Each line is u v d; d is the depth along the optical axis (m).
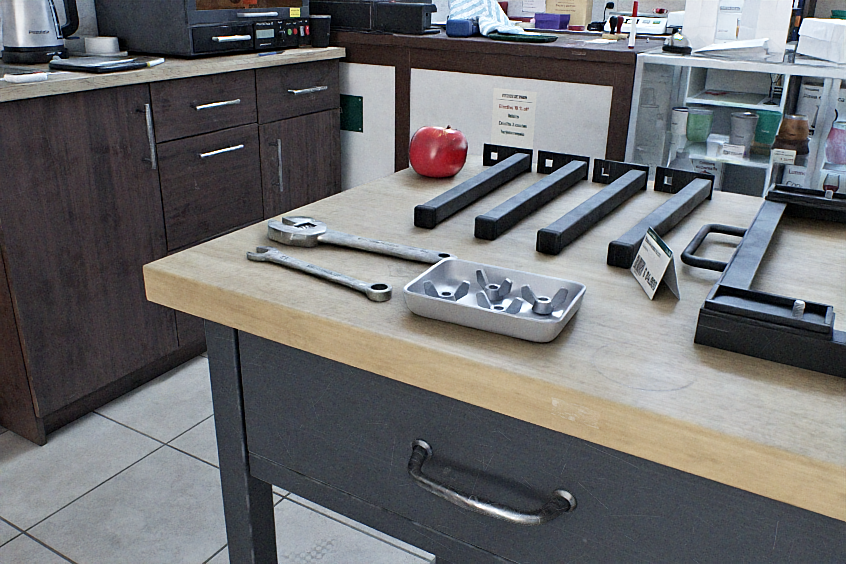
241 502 0.797
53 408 1.891
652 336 0.574
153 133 1.983
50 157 1.740
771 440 0.445
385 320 0.590
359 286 0.637
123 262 1.987
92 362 1.967
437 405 0.614
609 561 0.576
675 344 0.562
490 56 2.383
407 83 2.567
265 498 0.817
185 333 2.240
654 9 3.979
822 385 0.508
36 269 1.770
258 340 0.701
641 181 0.955
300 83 2.450
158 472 1.821
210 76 2.111
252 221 2.396
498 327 0.563
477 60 2.410
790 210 0.886
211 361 0.746
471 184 0.893
